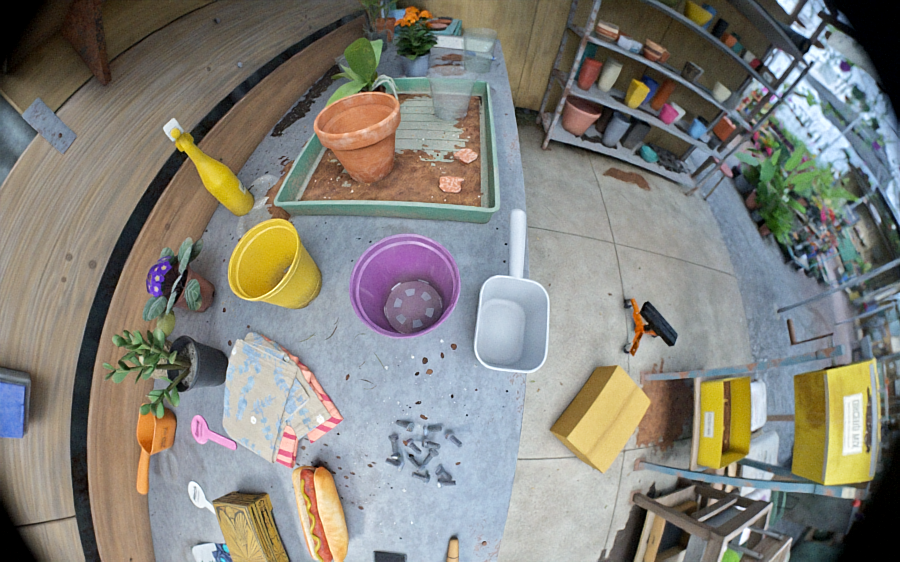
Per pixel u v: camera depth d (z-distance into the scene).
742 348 1.041
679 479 0.775
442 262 0.276
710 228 1.474
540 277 1.289
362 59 0.355
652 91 1.081
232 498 0.200
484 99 0.540
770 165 1.116
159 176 0.327
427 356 0.321
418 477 0.248
